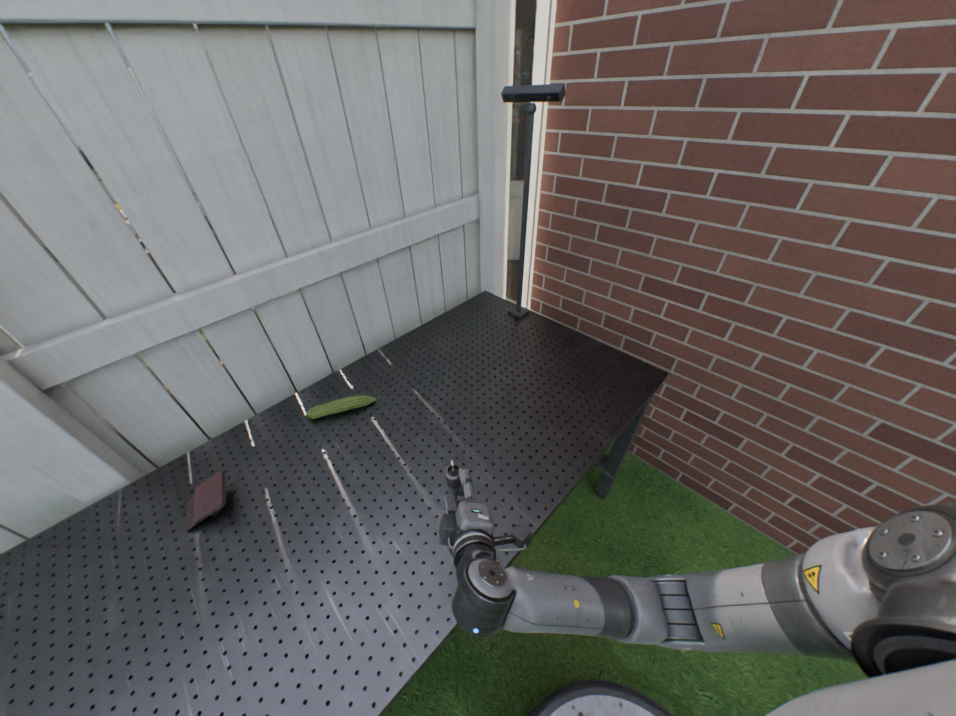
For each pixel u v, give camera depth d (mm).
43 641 585
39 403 701
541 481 769
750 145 830
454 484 699
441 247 1430
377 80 977
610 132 1038
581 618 433
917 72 619
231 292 920
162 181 761
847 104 695
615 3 884
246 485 807
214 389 1037
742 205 895
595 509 1428
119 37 632
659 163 985
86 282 745
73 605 626
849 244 788
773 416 1086
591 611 439
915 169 672
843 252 801
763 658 1041
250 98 803
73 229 698
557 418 904
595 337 1448
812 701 263
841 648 301
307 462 841
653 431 1462
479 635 403
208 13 671
